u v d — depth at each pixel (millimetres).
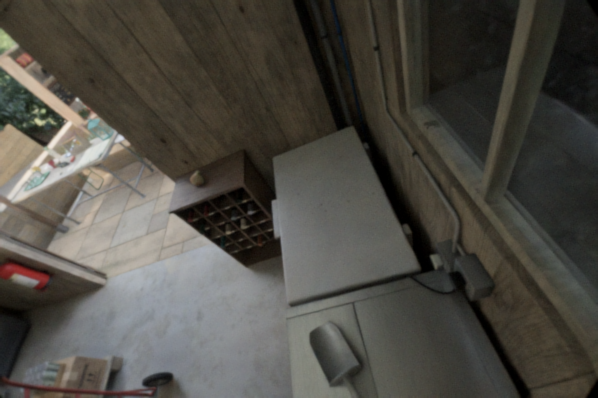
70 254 3530
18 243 2286
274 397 1612
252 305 2038
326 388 740
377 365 726
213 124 1537
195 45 1218
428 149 720
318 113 1559
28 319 3044
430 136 705
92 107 1382
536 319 461
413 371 688
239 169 1567
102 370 2051
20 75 3667
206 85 1362
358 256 1040
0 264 2358
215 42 1218
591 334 372
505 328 618
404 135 844
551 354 451
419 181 903
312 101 1497
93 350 2389
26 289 2747
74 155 3482
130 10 1094
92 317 2648
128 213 3573
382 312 799
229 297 2161
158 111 1439
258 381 1700
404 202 1344
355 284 981
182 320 2206
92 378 1967
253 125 1572
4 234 2212
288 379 1641
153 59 1242
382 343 752
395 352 727
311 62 1334
